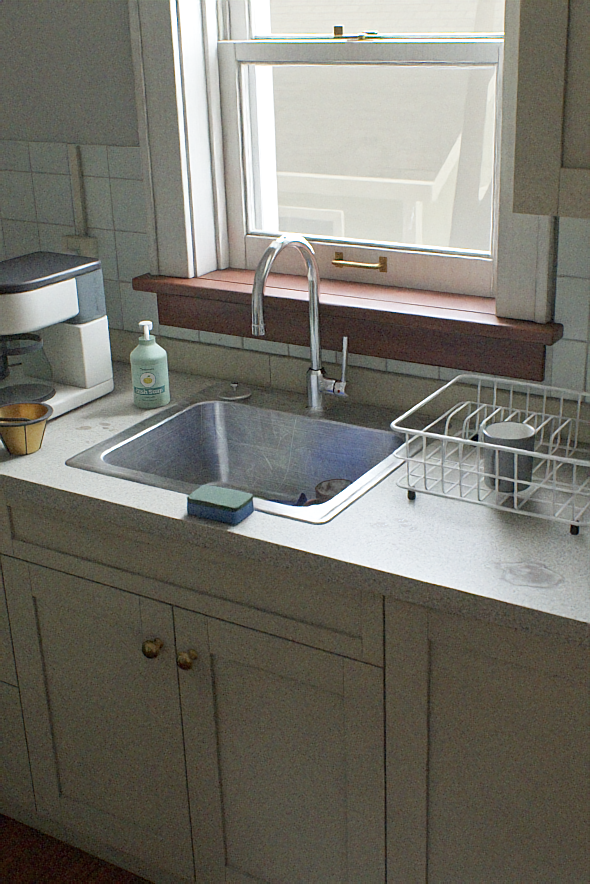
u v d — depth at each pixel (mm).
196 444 2330
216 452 2356
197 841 2128
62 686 2199
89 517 1989
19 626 2194
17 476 2014
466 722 1714
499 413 2132
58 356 2332
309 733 1894
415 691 1735
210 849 2115
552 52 1514
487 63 2060
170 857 2186
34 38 2437
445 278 2236
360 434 2171
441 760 1764
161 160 2345
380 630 1731
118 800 2226
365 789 1858
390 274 2297
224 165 2418
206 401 2327
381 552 1704
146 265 2473
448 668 1698
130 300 2530
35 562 2106
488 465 1822
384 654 1748
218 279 2398
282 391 2372
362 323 2223
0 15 2464
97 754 2212
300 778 1940
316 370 2260
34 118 2510
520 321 2041
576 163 1554
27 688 2246
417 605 1679
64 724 2236
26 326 2164
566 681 1597
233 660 1930
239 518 1808
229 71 2336
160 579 1958
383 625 1727
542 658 1596
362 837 1898
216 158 2387
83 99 2422
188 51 2271
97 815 2265
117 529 1962
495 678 1659
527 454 1715
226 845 2100
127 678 2090
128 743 2151
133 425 2211
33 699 2248
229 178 2422
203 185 2385
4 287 2128
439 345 2151
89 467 2029
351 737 1836
